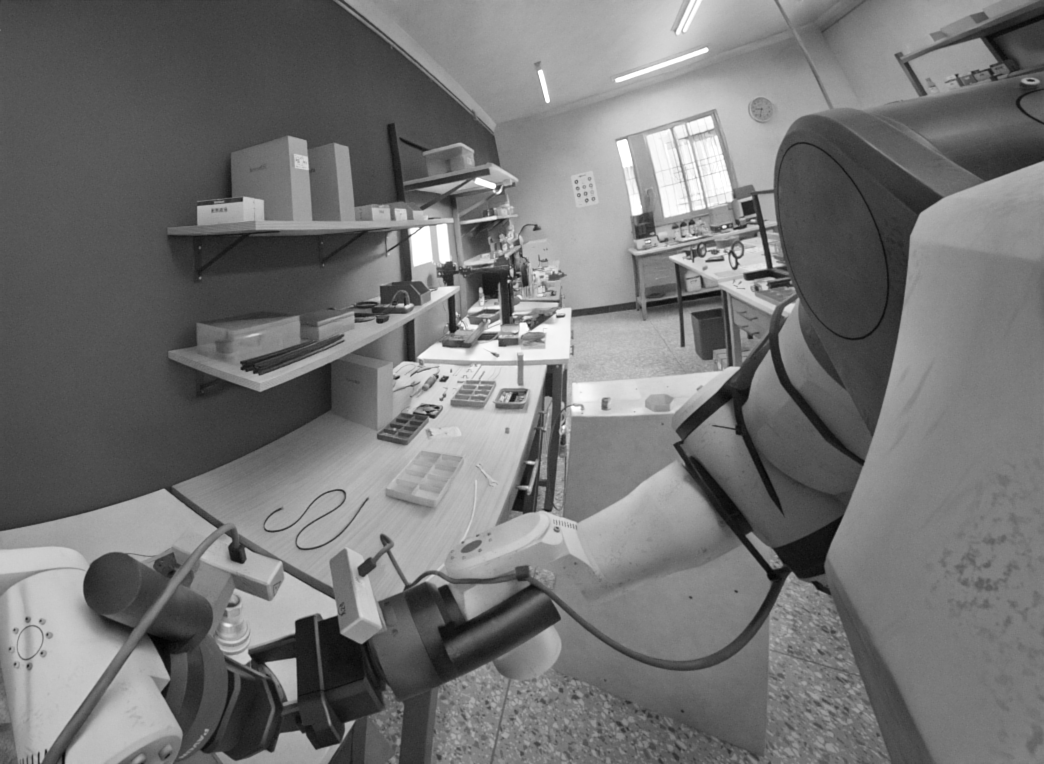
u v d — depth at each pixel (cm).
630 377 145.4
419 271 176.3
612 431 45.0
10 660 5.7
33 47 76.7
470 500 44.9
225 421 80.2
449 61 278.1
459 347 145.7
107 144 83.4
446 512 43.6
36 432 52.5
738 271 92.0
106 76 87.9
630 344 190.2
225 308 91.8
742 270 90.5
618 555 9.8
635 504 11.7
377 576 32.0
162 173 91.3
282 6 150.4
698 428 10.9
